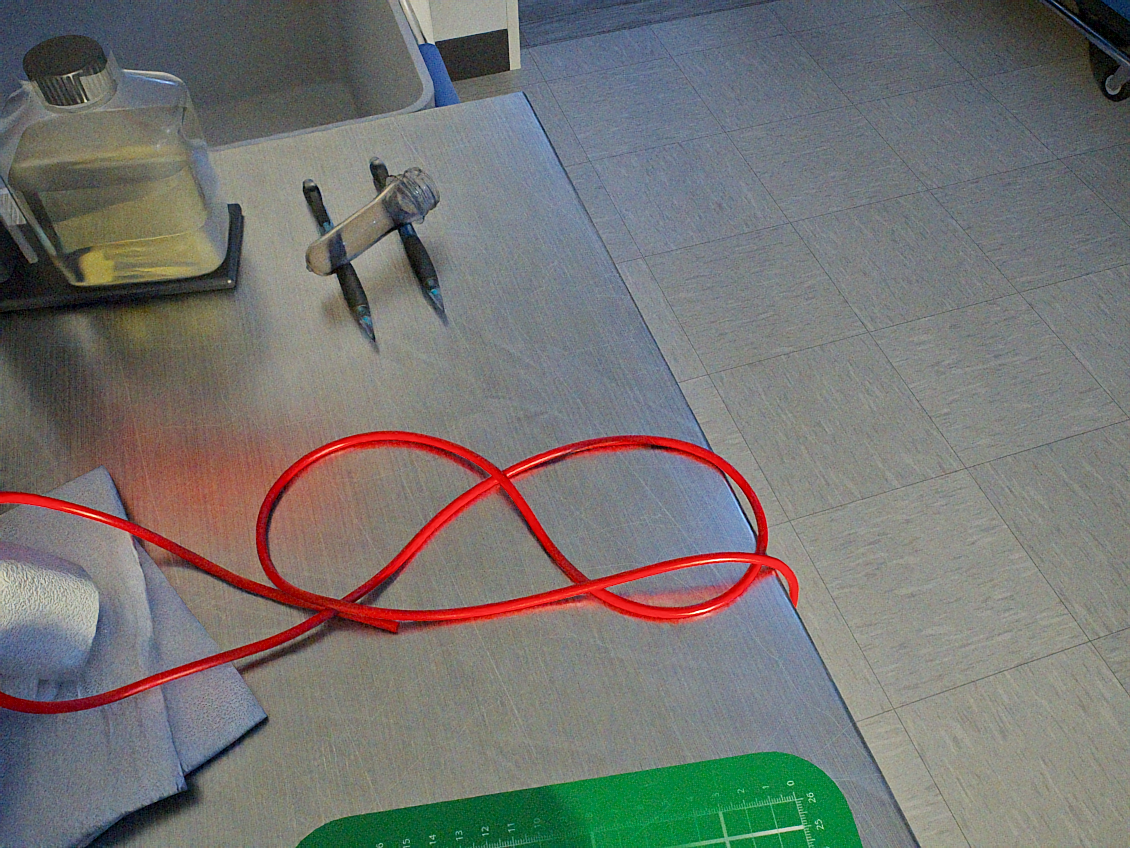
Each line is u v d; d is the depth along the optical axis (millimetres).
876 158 2012
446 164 616
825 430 1574
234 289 548
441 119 646
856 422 1584
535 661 407
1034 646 1338
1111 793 1215
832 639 1348
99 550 428
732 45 2282
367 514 453
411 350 517
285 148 628
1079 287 1771
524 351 516
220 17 1178
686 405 492
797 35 2306
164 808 372
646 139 2061
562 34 2320
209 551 442
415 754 384
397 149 626
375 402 495
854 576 1409
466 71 2192
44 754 375
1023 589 1392
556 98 2157
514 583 430
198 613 423
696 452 469
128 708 385
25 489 464
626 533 445
